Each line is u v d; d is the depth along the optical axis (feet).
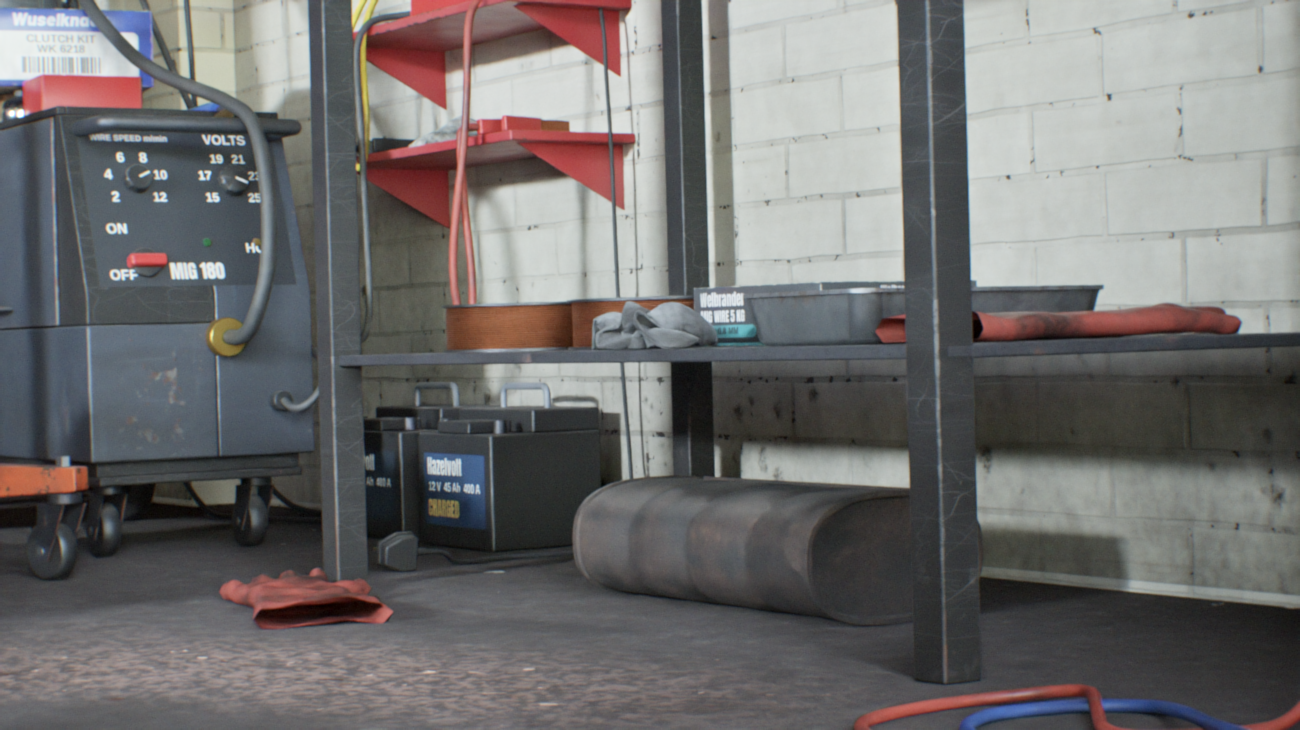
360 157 11.684
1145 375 8.436
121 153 11.032
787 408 10.158
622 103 11.137
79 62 11.972
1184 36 8.238
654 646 7.374
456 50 12.406
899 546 7.827
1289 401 7.899
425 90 12.439
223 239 11.159
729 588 7.989
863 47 9.675
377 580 9.670
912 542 6.485
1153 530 8.424
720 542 7.986
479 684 6.656
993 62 9.040
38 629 8.255
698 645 7.369
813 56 9.945
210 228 11.143
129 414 10.816
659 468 10.967
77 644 7.803
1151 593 8.441
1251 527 8.049
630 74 11.076
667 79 10.306
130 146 11.068
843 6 9.773
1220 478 8.158
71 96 11.559
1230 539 8.128
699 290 8.437
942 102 6.400
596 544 8.613
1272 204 7.936
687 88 10.253
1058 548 8.822
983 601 8.342
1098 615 7.845
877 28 9.598
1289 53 7.857
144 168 11.000
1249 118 8.007
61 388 11.000
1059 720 5.776
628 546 8.456
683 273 10.247
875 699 6.189
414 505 11.548
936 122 6.388
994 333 6.687
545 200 11.722
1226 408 8.128
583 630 7.828
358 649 7.491
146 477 10.892
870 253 9.674
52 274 11.028
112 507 11.065
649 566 8.346
